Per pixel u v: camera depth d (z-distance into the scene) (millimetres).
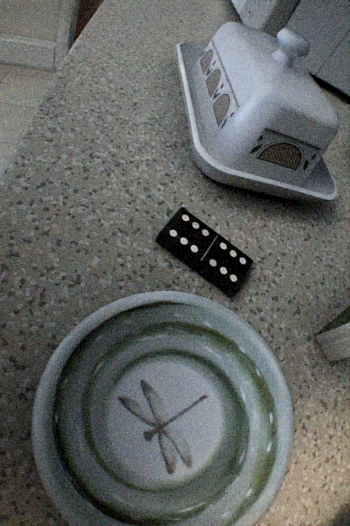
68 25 1334
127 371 107
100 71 203
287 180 193
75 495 74
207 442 104
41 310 115
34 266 122
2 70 1443
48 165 148
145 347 113
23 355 105
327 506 111
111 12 268
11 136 1249
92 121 174
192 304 114
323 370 148
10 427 91
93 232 139
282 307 157
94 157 161
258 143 166
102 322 99
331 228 207
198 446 103
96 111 180
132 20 271
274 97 145
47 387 83
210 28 333
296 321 156
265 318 150
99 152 164
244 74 158
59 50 1457
